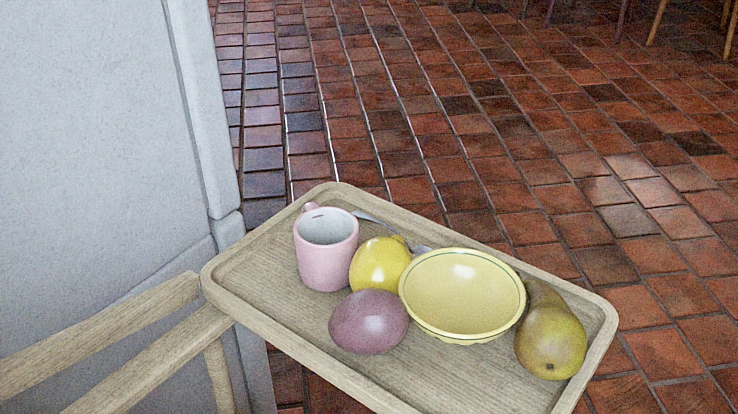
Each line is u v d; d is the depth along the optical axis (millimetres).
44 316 658
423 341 568
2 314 615
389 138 2335
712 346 1524
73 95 597
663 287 1693
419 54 2949
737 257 1793
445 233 675
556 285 611
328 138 2347
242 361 1035
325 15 3376
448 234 674
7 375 473
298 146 2295
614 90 2636
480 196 2036
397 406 498
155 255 765
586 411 1382
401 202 2012
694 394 1414
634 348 1525
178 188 758
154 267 771
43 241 626
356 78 2750
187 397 922
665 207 1987
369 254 575
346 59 2922
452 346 563
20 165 576
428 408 510
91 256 683
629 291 1680
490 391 523
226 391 670
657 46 3017
